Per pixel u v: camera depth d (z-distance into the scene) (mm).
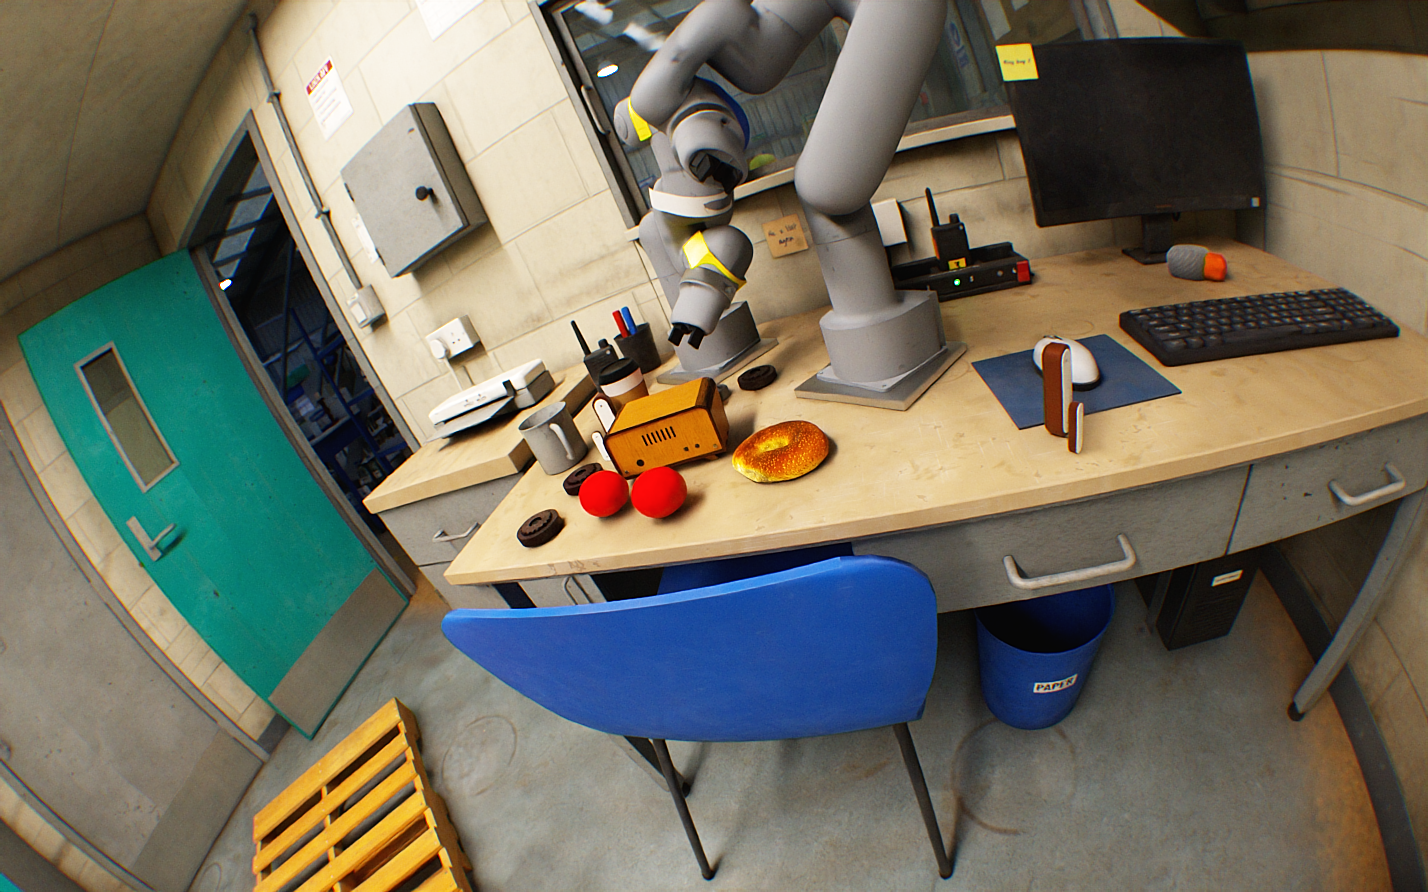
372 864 975
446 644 1798
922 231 851
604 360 868
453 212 936
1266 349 318
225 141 954
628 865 869
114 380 1123
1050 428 380
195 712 1274
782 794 906
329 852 947
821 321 600
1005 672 731
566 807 1038
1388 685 264
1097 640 613
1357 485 241
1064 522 383
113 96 511
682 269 685
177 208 1134
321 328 13692
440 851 905
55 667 739
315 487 1827
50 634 751
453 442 1064
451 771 1234
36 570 740
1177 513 342
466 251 1086
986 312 663
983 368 525
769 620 323
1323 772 344
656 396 625
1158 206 546
